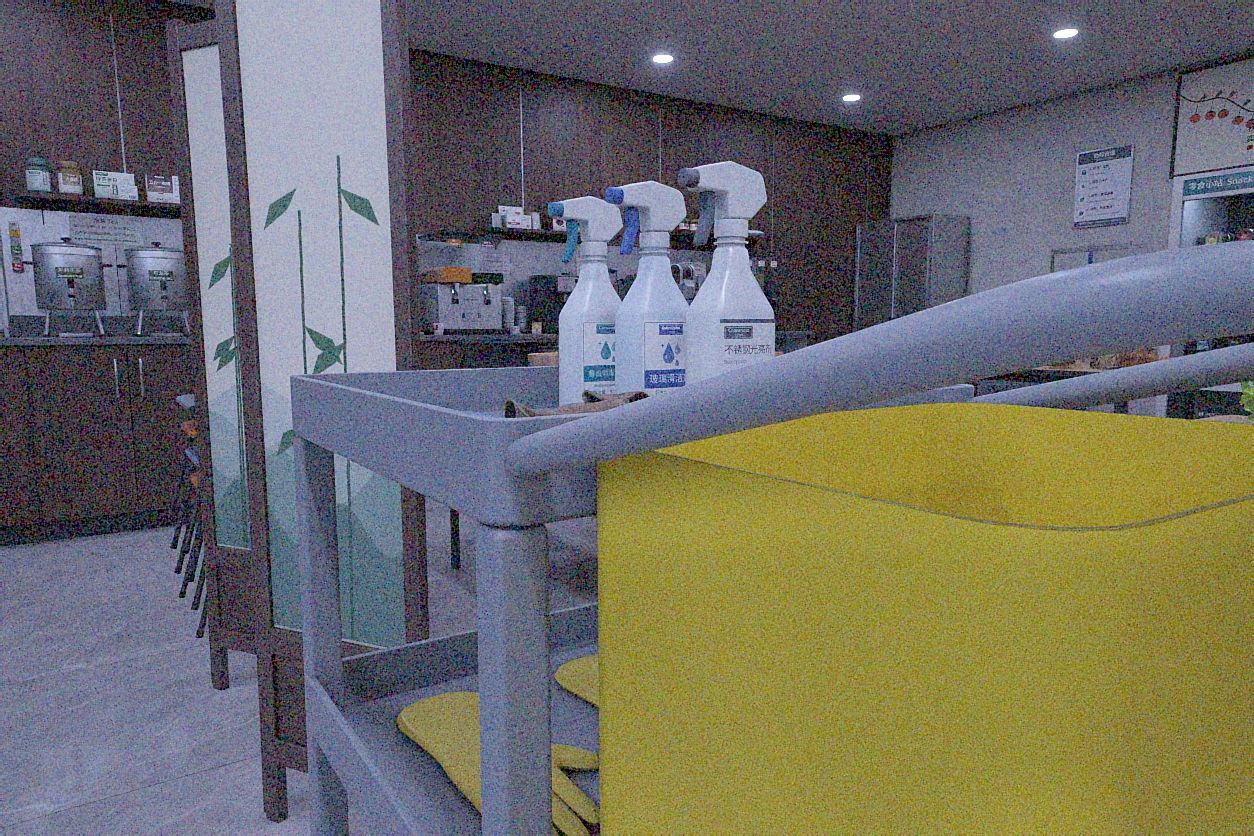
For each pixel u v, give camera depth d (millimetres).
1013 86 5888
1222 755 314
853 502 314
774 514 350
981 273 6760
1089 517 611
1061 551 262
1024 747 272
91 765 1870
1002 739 275
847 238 7194
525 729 507
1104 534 262
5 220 4027
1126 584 266
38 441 3673
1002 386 5286
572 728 916
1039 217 6338
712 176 786
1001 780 276
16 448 3634
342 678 944
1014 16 4552
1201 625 295
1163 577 277
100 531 3899
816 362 276
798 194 6830
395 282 1372
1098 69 5531
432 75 5082
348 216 1411
